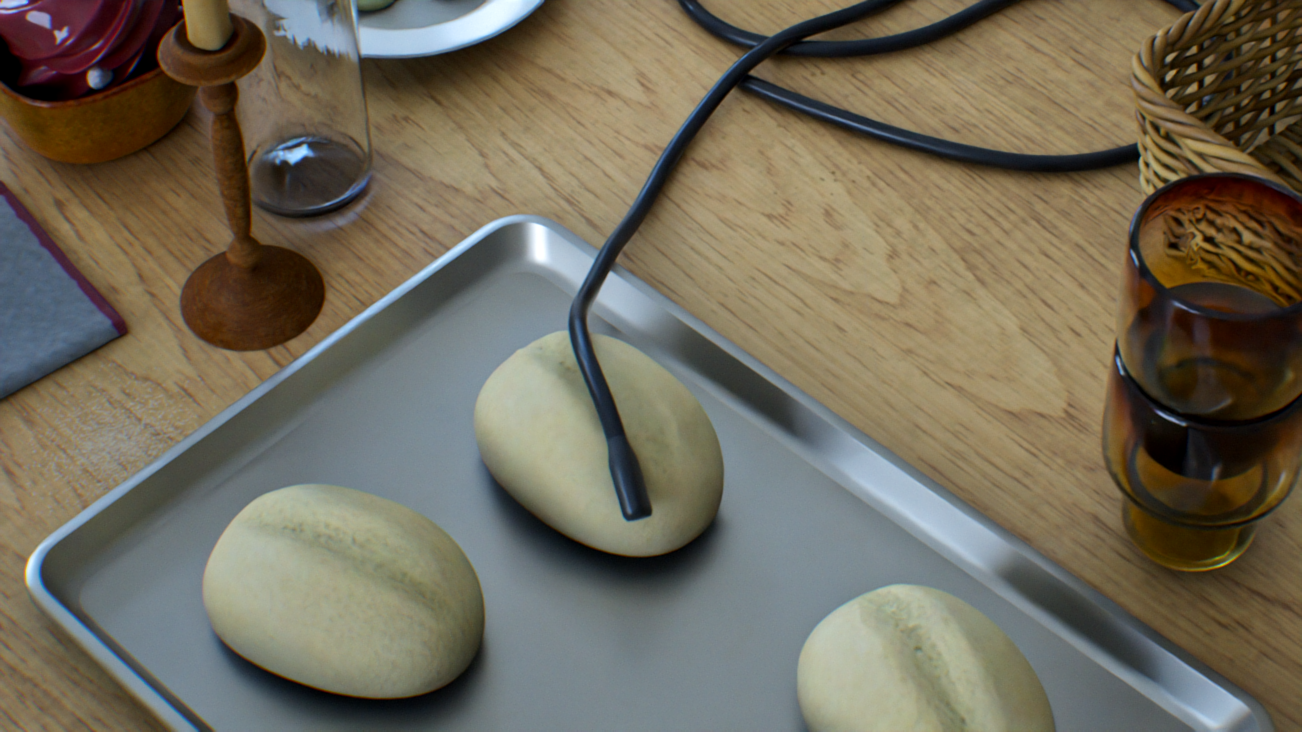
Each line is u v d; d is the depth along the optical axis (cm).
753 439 105.3
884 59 121.7
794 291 111.3
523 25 122.8
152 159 115.9
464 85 119.8
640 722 95.6
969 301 111.1
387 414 105.7
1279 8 114.1
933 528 101.9
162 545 100.6
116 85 113.3
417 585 94.5
